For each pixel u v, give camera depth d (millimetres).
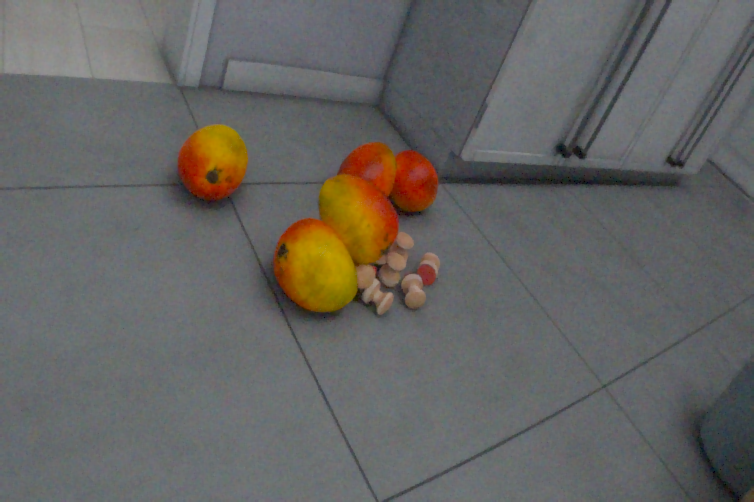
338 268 806
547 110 1374
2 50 1014
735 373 1297
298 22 1273
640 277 1467
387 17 1404
